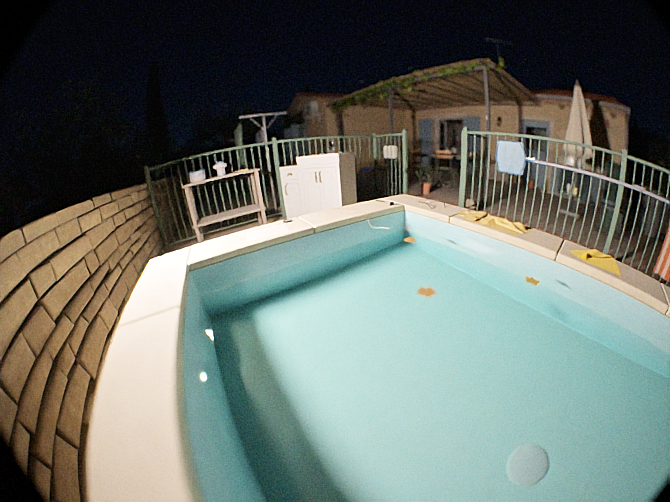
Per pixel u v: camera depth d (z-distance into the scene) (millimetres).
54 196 2195
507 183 5657
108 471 107
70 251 586
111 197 1120
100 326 726
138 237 1630
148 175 1999
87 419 331
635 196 3818
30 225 281
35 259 315
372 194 3989
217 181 11169
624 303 434
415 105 7344
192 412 334
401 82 4085
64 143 1802
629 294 414
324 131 7387
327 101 6759
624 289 434
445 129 8152
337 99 6632
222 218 2390
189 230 3206
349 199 2572
